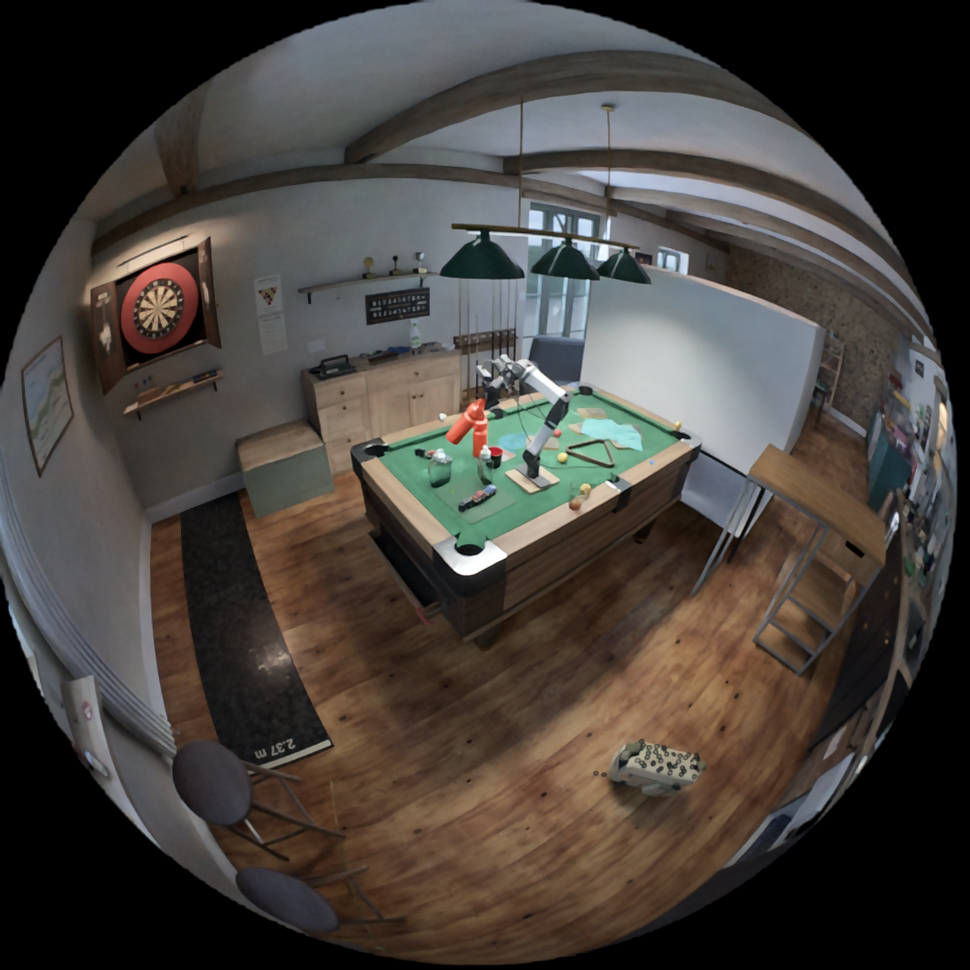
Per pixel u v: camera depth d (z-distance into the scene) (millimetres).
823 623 1445
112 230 1255
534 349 3896
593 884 877
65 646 585
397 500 1704
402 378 3179
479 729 1626
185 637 1843
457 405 3661
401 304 3241
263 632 1981
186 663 1696
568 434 2325
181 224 1753
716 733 1466
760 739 1349
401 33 489
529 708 1719
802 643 1584
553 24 385
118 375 1847
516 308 3917
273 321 2664
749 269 6036
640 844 1030
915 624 733
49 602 602
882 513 2633
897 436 2636
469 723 1652
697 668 1828
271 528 2730
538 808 1277
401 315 3274
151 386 2174
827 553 1398
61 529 985
